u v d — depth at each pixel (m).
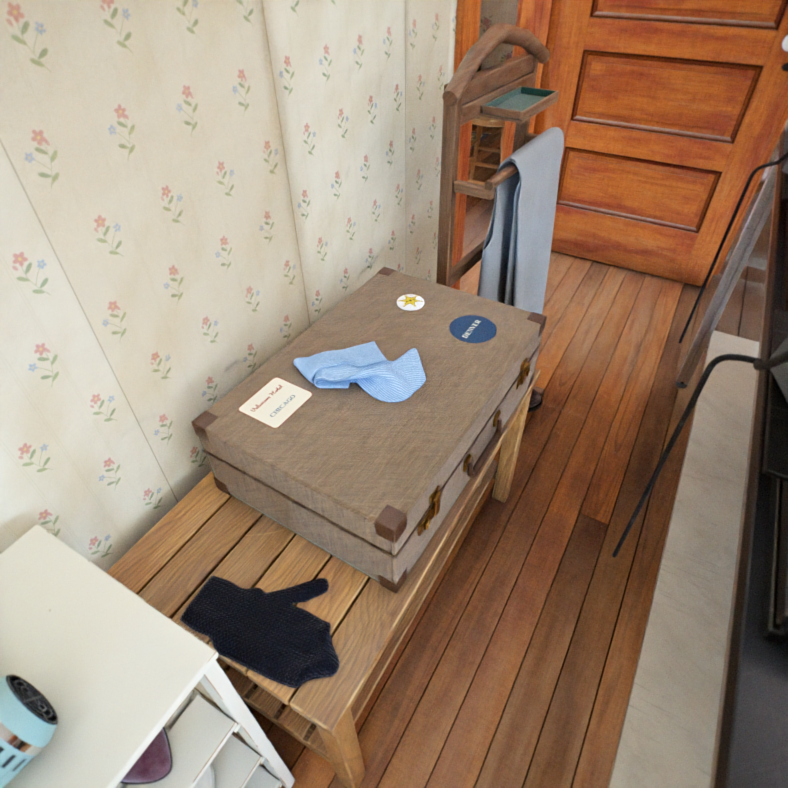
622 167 2.184
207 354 0.949
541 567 1.341
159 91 0.702
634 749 0.846
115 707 0.537
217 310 0.935
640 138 2.081
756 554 0.440
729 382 1.502
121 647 0.582
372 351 0.968
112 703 0.539
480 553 1.374
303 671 0.715
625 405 1.772
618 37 1.921
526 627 1.228
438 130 1.442
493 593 1.292
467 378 0.916
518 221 1.181
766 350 0.648
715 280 2.359
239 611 0.787
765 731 0.344
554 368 1.920
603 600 1.273
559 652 1.185
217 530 0.902
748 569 0.431
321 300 1.216
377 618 0.785
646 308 2.199
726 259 2.500
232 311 0.969
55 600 0.623
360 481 0.755
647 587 1.295
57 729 0.522
